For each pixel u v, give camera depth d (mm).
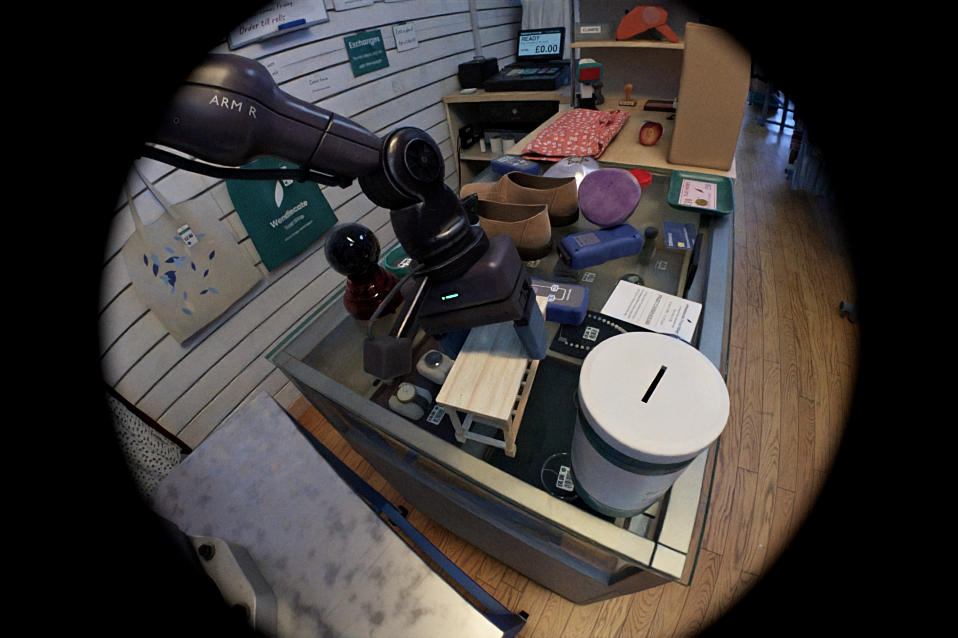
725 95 596
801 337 1391
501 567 990
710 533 950
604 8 1031
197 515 423
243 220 1024
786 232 1950
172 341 955
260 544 391
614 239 504
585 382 206
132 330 837
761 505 967
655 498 237
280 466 470
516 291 260
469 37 1728
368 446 600
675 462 175
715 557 897
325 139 182
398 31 1326
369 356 211
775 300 1572
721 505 1001
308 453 480
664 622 804
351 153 194
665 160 767
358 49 1203
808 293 1566
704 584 851
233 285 1050
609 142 891
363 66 1250
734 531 935
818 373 1248
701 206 593
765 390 1252
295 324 1354
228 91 138
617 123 904
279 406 554
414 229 231
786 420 1147
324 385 437
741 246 1908
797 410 1163
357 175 214
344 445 1369
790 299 1560
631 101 1130
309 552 381
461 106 1825
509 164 771
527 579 956
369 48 1242
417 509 1048
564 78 1503
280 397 1377
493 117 1637
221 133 142
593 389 201
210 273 979
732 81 570
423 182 217
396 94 1447
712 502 1014
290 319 1327
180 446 980
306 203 1196
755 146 2984
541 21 1881
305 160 184
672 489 290
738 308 1575
